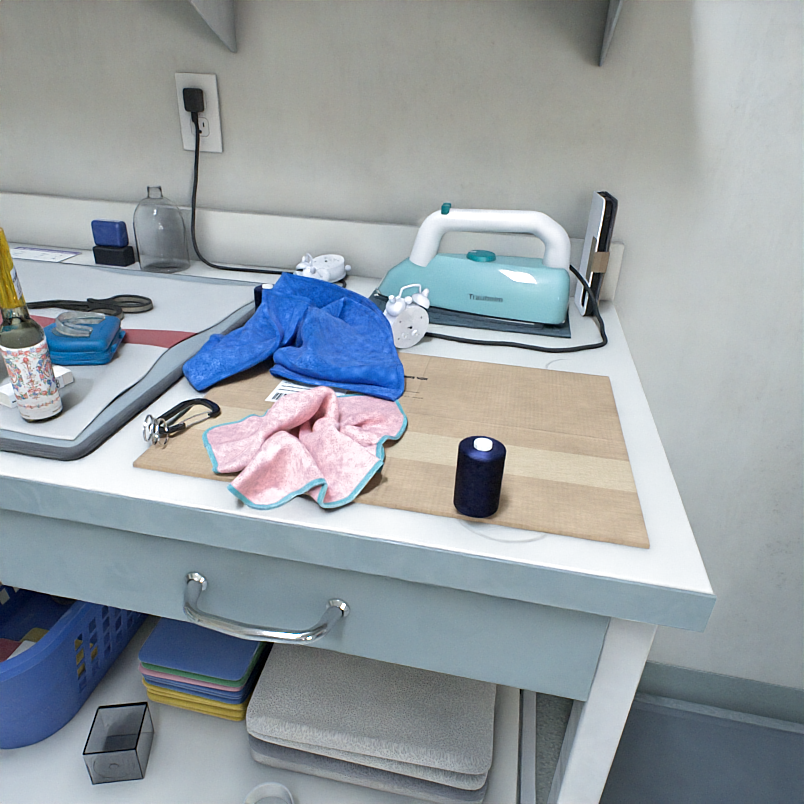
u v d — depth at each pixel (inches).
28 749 38.54
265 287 30.35
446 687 38.60
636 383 27.67
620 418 24.67
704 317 38.40
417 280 34.42
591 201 36.69
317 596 20.02
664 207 36.03
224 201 41.33
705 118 33.61
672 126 34.10
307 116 37.78
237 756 38.65
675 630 50.07
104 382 24.62
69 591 22.55
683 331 39.06
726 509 44.15
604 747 21.60
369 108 36.85
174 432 22.07
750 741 48.62
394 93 36.20
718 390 40.33
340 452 19.47
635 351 40.27
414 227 38.75
